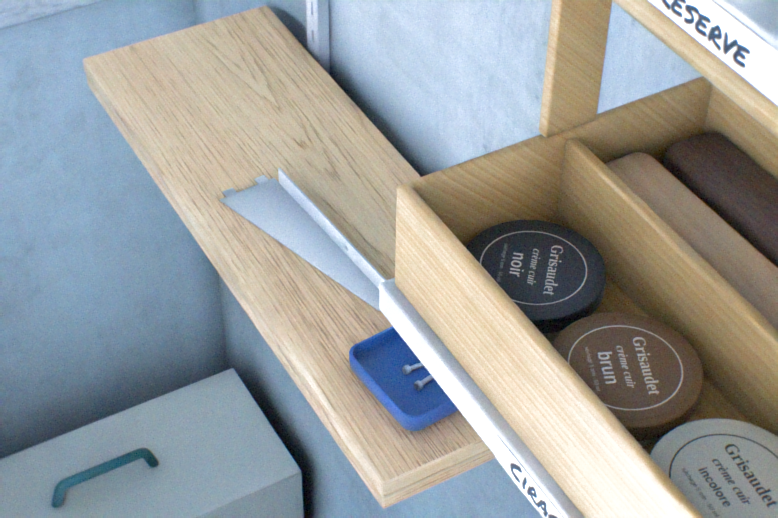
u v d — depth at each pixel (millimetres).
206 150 1329
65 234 1892
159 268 2016
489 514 1485
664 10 507
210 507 1899
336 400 1114
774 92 469
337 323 1173
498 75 1156
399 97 1335
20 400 2034
